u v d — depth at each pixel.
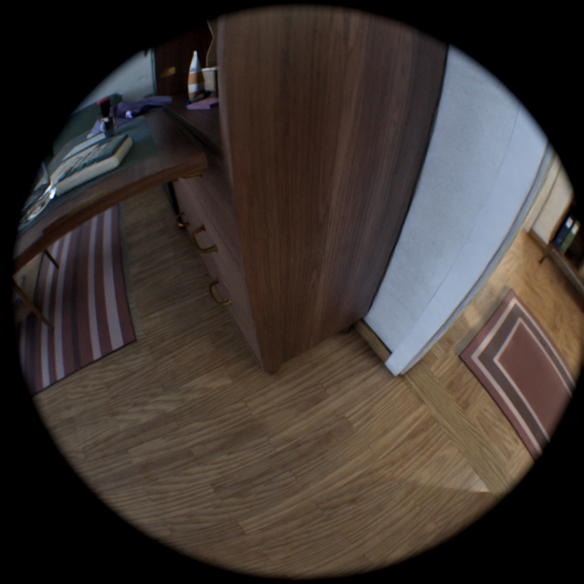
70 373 0.748
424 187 0.486
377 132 0.332
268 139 0.261
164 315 0.978
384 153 0.374
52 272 1.084
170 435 0.695
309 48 0.186
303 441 0.727
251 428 0.744
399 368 0.824
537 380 0.804
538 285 1.199
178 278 1.098
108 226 1.334
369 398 0.820
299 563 0.441
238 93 0.199
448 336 0.972
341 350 0.929
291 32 0.161
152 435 0.683
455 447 0.686
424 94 0.306
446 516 0.513
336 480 0.645
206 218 0.529
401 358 0.793
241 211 0.317
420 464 0.662
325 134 0.294
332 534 0.520
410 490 0.605
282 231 0.385
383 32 0.188
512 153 0.263
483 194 0.369
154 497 0.538
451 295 0.526
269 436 0.732
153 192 1.568
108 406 0.712
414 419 0.767
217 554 0.437
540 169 0.243
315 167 0.329
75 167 0.225
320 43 0.184
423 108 0.332
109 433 0.647
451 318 0.581
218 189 0.348
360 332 0.963
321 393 0.830
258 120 0.236
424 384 0.846
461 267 0.473
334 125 0.289
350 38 0.188
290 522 0.548
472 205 0.403
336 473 0.661
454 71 0.263
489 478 0.575
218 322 0.976
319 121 0.274
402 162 0.414
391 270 0.701
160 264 1.147
